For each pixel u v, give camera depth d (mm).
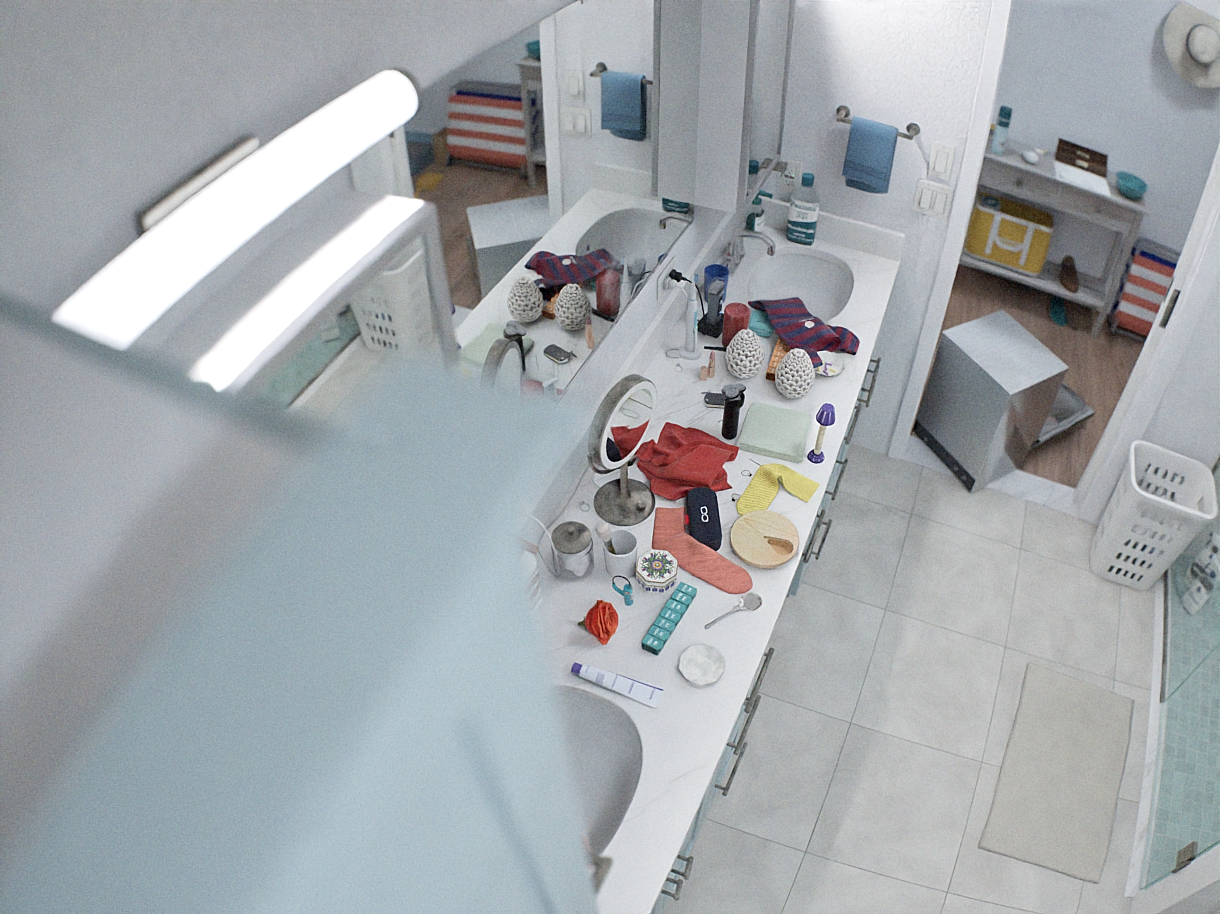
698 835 2183
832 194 2539
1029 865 2043
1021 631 2622
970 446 2940
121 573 259
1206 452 2491
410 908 308
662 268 2139
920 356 2803
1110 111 3197
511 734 348
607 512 1853
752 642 1642
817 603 2727
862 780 2285
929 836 2144
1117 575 2708
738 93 1933
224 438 307
